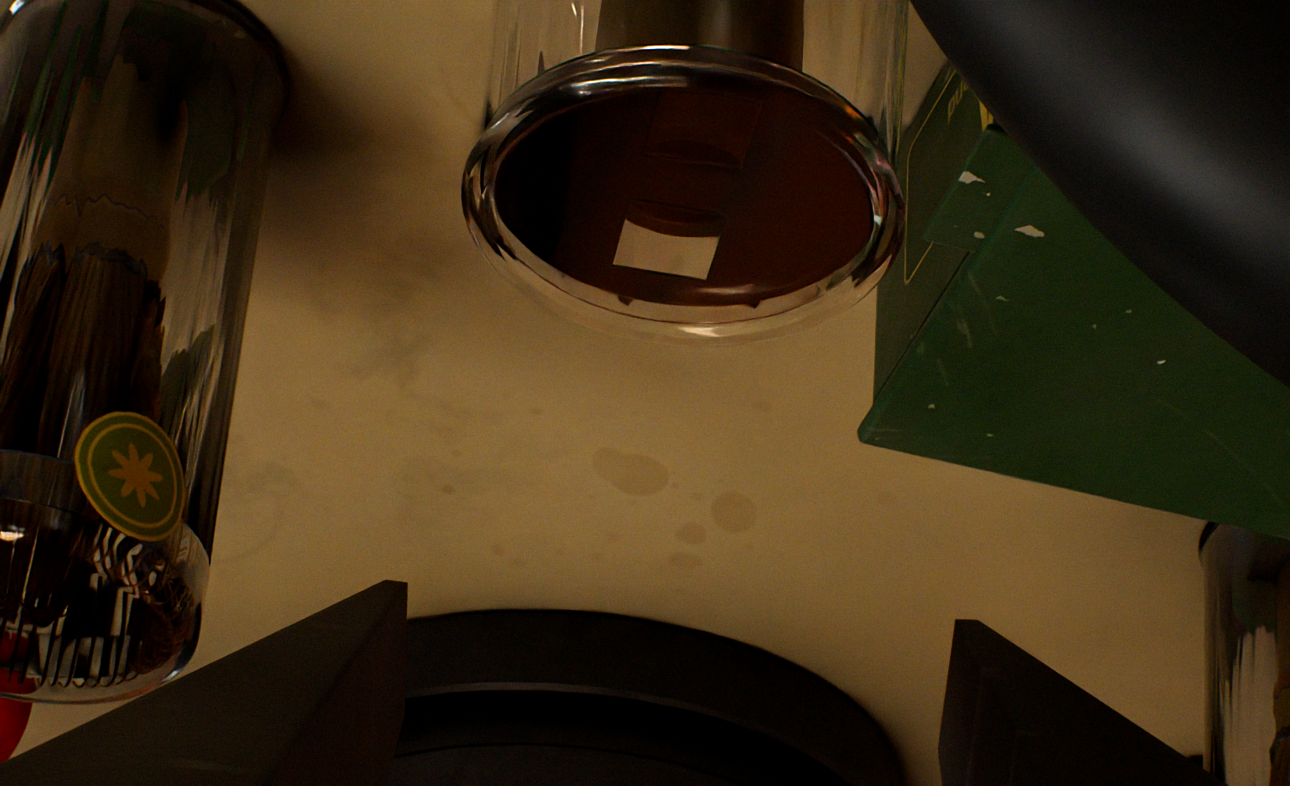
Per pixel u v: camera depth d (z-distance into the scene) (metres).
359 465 0.677
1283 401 0.516
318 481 0.685
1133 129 0.163
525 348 0.632
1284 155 0.156
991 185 0.473
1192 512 0.549
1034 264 0.488
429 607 0.731
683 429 0.654
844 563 0.697
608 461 0.667
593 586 0.716
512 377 0.642
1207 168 0.160
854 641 0.729
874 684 0.747
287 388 0.652
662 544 0.696
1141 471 0.539
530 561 0.708
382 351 0.637
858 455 0.657
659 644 0.723
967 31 0.175
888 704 0.756
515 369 0.639
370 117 0.569
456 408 0.654
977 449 0.537
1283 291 0.158
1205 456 0.533
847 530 0.685
